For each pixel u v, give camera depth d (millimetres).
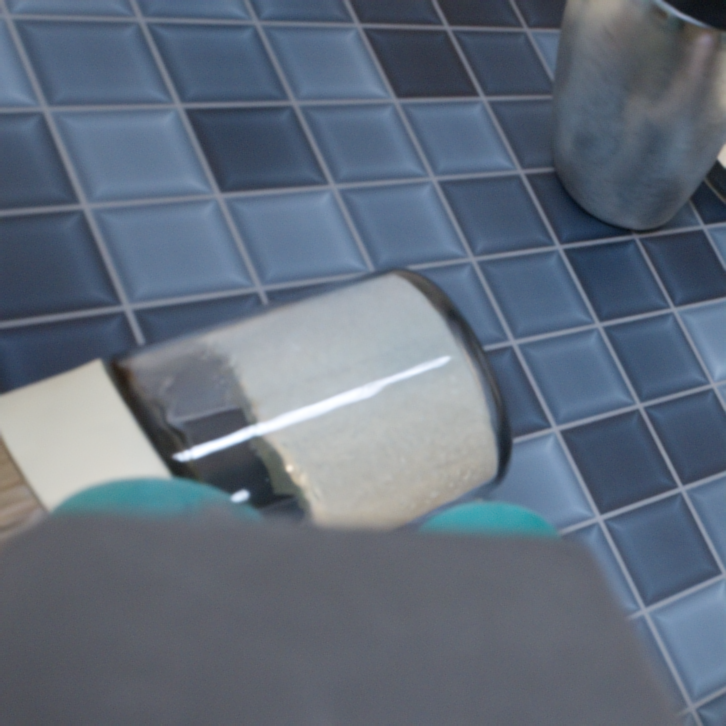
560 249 236
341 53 226
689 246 259
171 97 199
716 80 193
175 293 183
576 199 241
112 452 113
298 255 199
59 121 185
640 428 225
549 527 115
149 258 183
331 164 212
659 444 226
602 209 238
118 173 187
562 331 226
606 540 208
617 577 206
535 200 238
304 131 212
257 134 206
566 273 233
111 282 178
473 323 214
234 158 201
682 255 256
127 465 114
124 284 179
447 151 230
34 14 192
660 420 229
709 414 238
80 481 111
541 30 264
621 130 206
